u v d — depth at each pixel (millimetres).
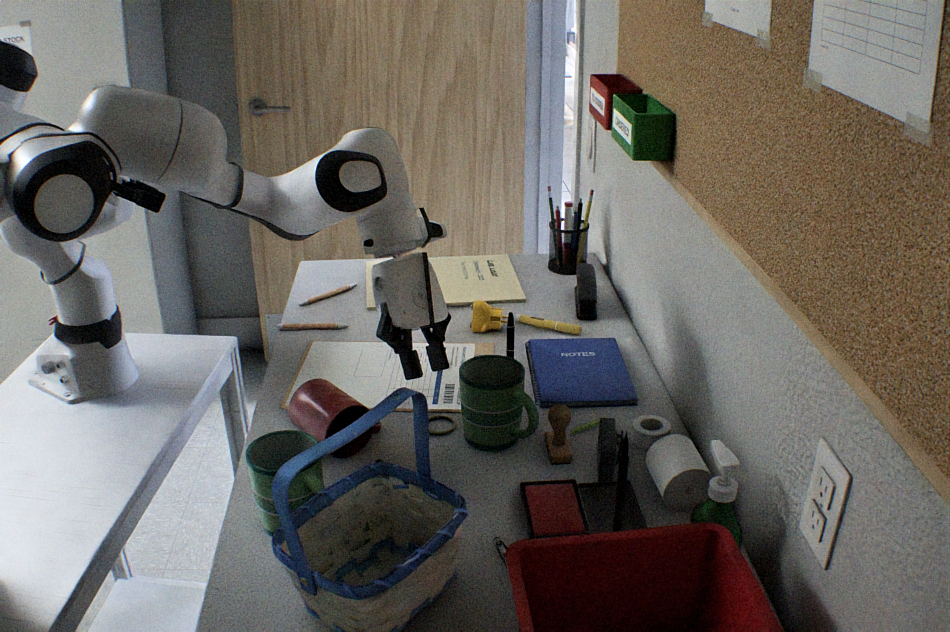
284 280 3161
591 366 1402
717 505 909
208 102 2999
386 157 1230
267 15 2756
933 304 581
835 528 766
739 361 1039
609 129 1406
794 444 875
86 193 885
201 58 2930
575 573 843
